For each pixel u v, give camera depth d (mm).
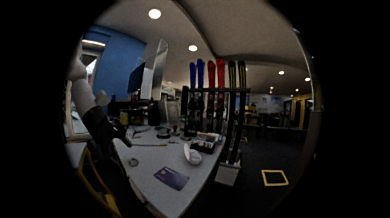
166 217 57
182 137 436
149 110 580
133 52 1145
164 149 304
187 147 242
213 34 1242
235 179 659
